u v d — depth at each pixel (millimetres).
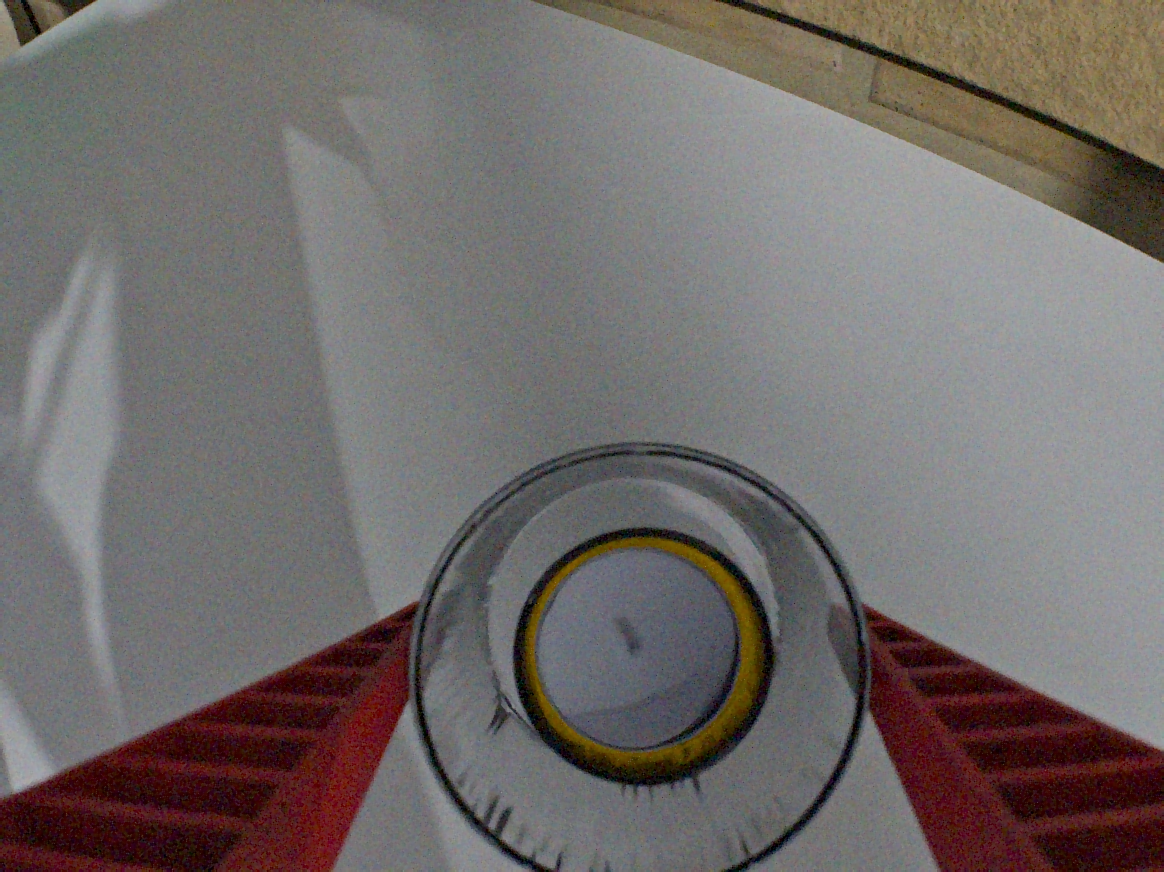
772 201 442
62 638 322
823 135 472
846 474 346
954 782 92
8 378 405
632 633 162
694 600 162
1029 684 291
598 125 486
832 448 354
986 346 380
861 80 575
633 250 426
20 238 469
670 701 161
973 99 528
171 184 484
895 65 549
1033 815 88
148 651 318
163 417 383
